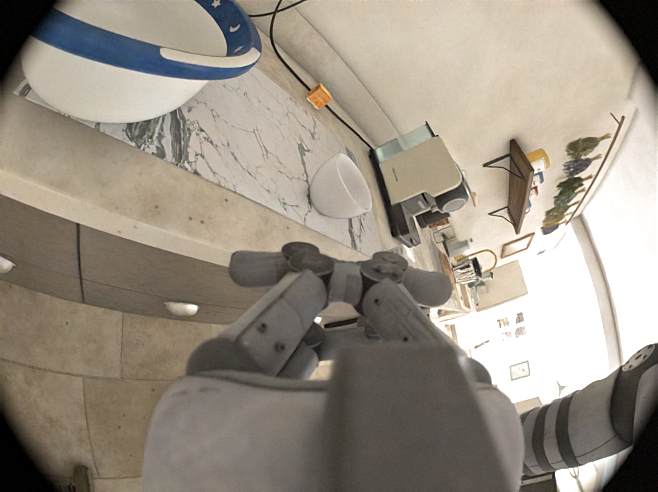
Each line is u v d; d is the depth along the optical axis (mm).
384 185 655
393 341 66
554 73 495
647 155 499
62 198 94
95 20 89
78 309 552
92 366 523
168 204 164
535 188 1036
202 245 186
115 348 628
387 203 634
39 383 317
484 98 674
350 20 447
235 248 208
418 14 420
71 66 54
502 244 2280
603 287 1454
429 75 609
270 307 62
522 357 4400
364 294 87
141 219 142
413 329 62
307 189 342
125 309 573
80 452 319
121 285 371
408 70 596
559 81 519
